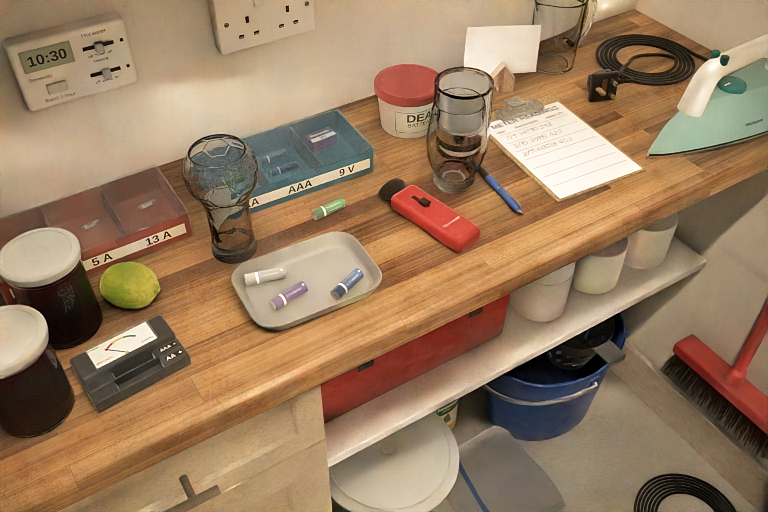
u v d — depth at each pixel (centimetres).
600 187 109.1
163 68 103.6
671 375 180.5
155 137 109.4
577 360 175.2
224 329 89.8
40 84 92.9
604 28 143.5
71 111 100.3
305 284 92.7
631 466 177.9
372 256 98.8
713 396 161.2
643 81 128.8
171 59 103.5
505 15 131.8
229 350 87.5
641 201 106.9
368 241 100.8
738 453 168.3
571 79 130.3
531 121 120.4
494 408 180.0
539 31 122.6
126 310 91.9
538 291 138.3
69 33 91.3
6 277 79.3
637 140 117.5
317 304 92.3
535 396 167.9
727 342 161.0
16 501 74.0
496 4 129.2
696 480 174.8
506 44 123.4
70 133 102.1
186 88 107.3
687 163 113.3
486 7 128.4
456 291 94.3
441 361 135.3
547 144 115.8
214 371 85.4
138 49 100.1
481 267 97.4
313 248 98.6
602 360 185.0
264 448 94.8
